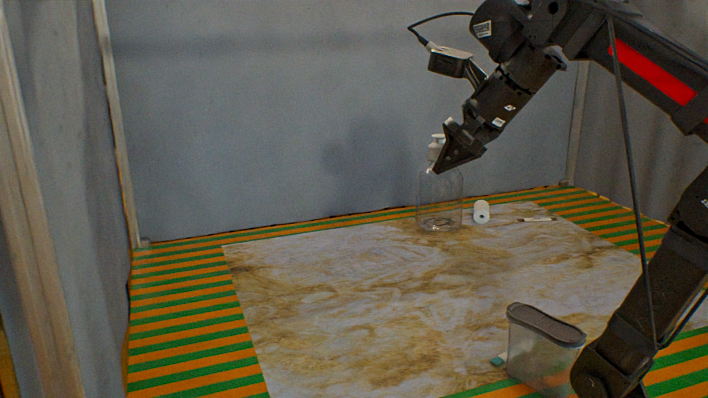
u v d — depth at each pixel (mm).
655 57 525
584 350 652
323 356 903
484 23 661
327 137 1414
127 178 1246
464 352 910
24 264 332
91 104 926
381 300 1069
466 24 1442
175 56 1225
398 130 1477
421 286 1119
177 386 839
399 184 1531
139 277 1170
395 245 1305
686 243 539
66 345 357
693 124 509
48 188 502
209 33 1234
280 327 984
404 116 1467
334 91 1382
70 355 361
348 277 1158
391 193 1534
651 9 1374
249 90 1306
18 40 458
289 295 1090
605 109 1562
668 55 517
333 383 840
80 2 949
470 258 1236
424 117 1483
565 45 586
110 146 1193
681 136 1344
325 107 1386
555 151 1673
